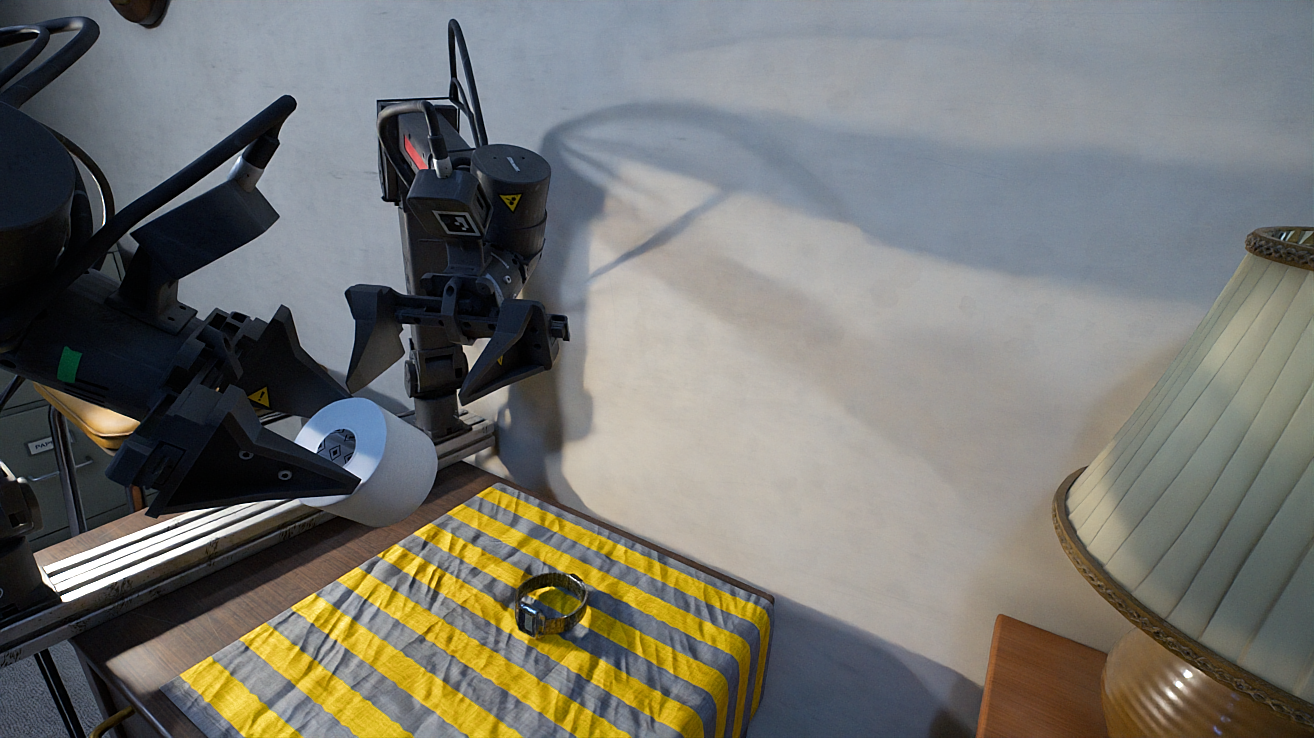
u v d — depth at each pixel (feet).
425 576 2.330
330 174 3.452
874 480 2.286
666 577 2.385
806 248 2.159
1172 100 1.555
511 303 1.435
